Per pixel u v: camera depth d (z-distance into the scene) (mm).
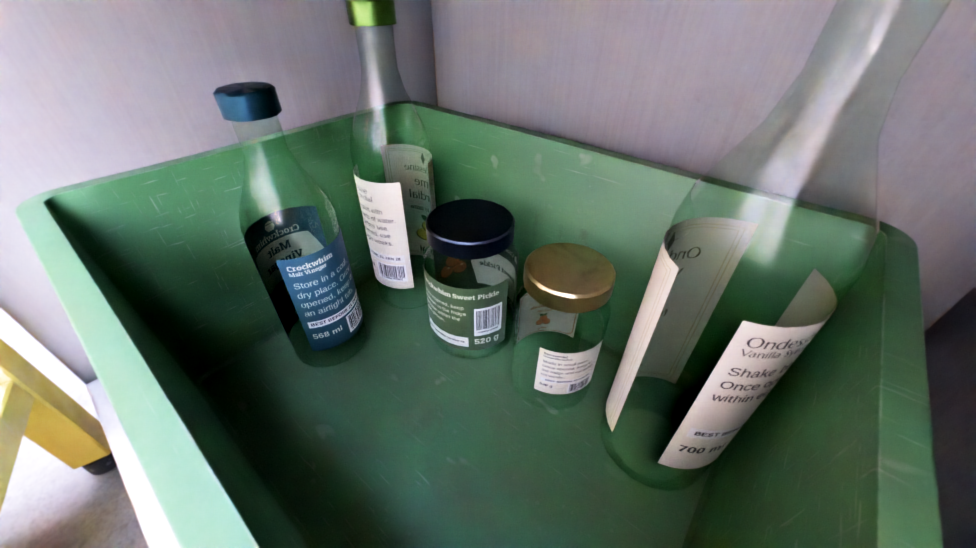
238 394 324
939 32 221
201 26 297
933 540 91
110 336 139
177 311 301
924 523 94
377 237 347
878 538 91
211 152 281
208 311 320
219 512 94
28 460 364
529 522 250
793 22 255
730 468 242
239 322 345
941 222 255
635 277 309
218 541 89
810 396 174
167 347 302
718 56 289
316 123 335
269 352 360
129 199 252
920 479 102
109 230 251
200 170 276
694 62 300
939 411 226
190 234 287
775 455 178
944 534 180
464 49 437
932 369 253
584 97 371
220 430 232
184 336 313
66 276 167
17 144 255
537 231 354
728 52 284
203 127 324
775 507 149
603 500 260
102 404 321
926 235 262
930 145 243
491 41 409
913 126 243
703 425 209
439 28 446
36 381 294
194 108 314
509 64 408
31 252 280
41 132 260
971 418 201
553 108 399
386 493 263
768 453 188
